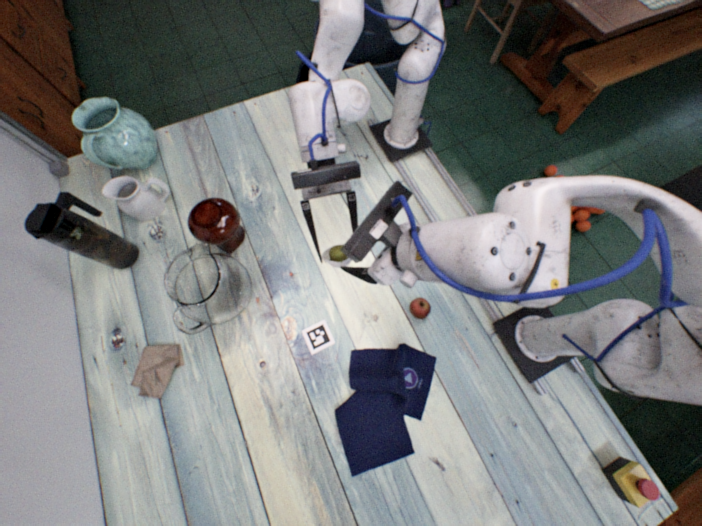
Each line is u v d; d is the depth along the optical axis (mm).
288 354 775
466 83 2225
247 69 2237
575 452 704
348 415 715
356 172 491
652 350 466
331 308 821
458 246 258
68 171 967
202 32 2388
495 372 768
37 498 538
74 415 677
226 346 779
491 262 238
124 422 710
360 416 719
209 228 743
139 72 2208
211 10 2495
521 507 663
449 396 745
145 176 970
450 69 2278
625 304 508
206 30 2398
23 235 746
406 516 653
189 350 774
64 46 2042
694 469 1336
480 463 693
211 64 2251
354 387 732
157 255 869
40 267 755
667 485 1312
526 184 287
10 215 733
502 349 789
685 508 1108
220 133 1041
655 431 1392
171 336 786
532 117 2111
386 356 775
